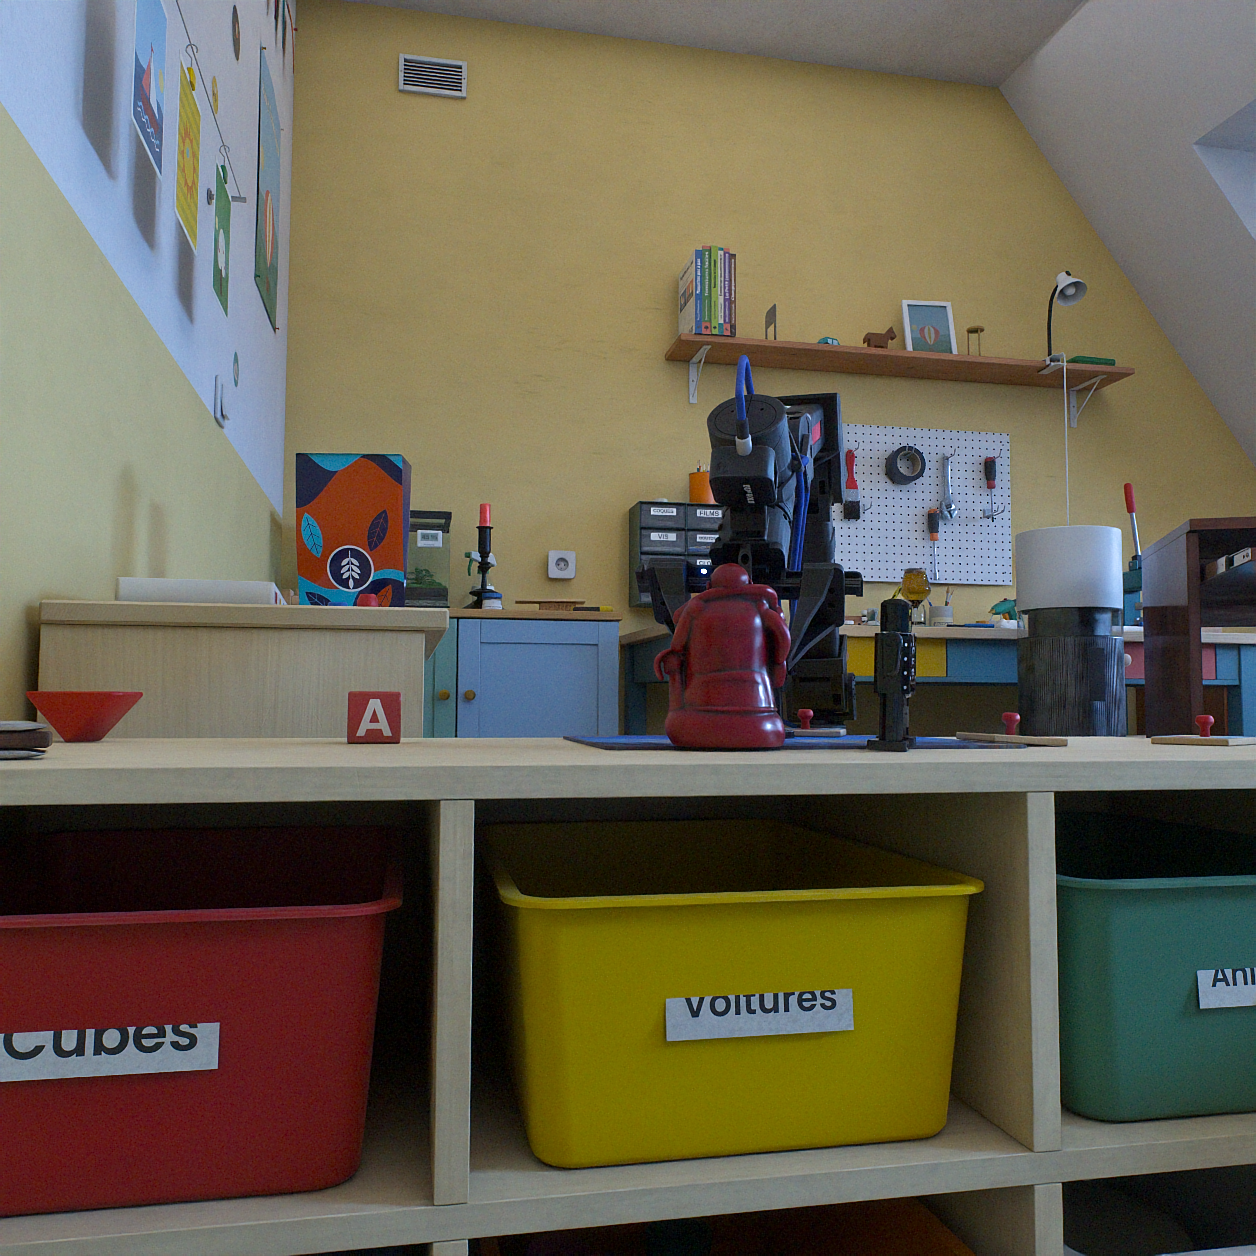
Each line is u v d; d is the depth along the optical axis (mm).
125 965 539
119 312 1318
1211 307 3487
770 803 1011
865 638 2735
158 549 1548
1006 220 3612
